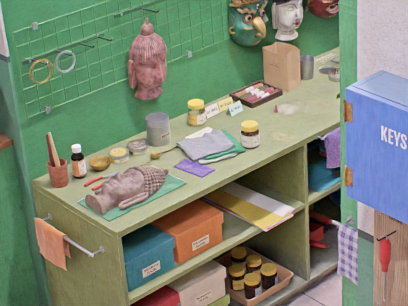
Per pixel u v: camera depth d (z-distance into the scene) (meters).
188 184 3.620
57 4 3.532
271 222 3.885
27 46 3.501
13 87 3.513
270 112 4.082
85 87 3.725
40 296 3.956
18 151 3.647
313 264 4.284
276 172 4.073
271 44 4.328
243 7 4.034
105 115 3.830
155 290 3.587
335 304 4.143
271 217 3.915
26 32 3.481
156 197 3.545
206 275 3.821
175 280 3.801
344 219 2.904
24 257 3.853
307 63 4.290
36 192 3.686
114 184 3.487
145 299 3.707
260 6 4.073
